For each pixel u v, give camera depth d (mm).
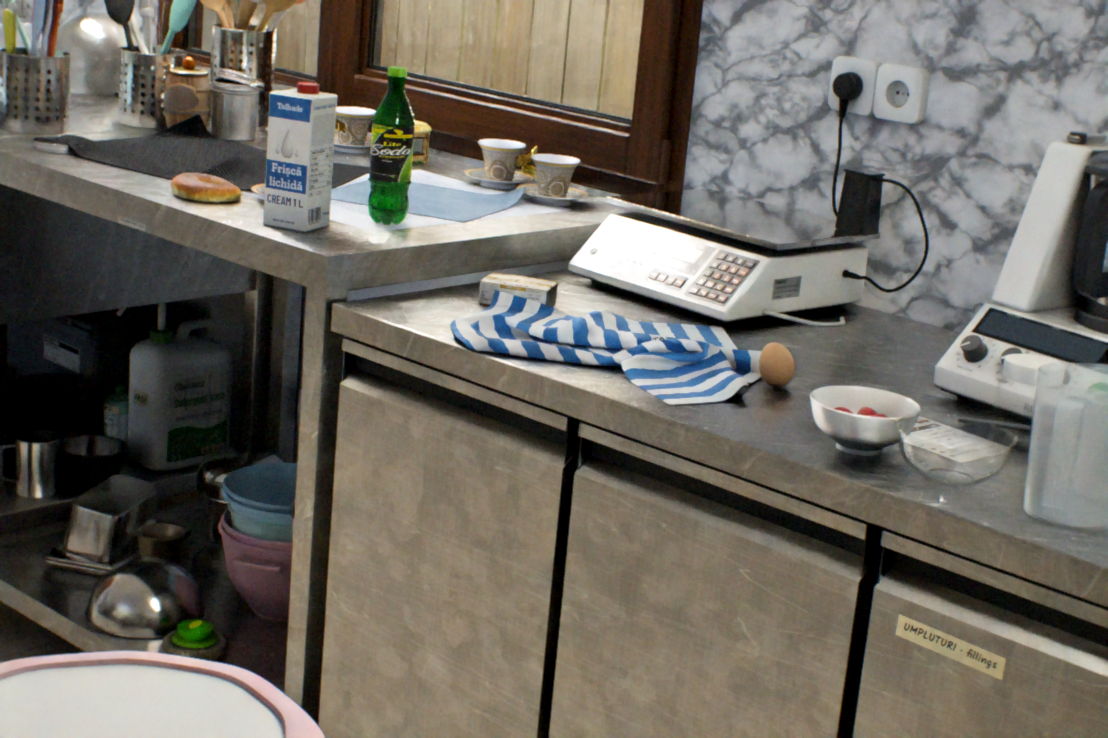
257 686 807
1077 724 1892
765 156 2946
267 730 775
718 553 2180
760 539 2141
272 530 3118
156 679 811
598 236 2833
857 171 2731
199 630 3023
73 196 2955
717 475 2166
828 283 2744
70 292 3419
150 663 823
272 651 3086
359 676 2658
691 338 2552
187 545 3500
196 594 3160
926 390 2410
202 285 3636
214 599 3270
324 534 2682
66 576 3309
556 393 2306
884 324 2745
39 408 3842
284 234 2666
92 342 3786
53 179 2987
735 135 2981
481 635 2474
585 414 2277
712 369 2358
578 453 2349
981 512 1959
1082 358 2265
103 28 3776
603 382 2309
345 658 2674
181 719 777
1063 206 2364
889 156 2793
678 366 2368
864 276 2738
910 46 2744
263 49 3543
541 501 2365
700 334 2578
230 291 3691
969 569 1953
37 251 3347
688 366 2372
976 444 2194
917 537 1977
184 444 3734
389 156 2752
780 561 2120
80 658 818
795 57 2883
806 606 2104
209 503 3522
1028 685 1924
